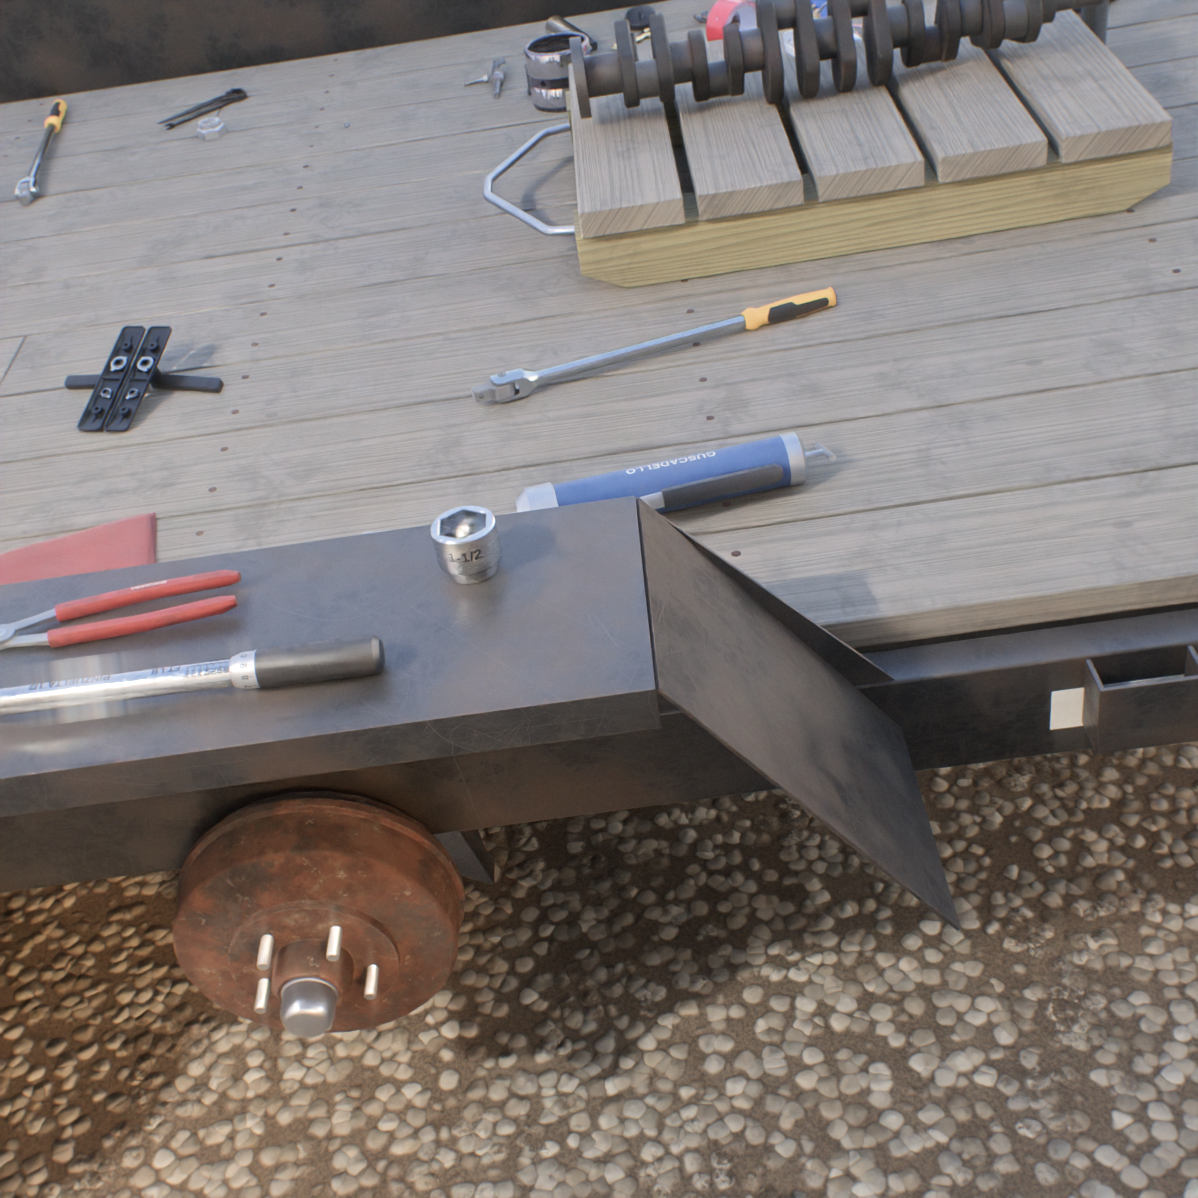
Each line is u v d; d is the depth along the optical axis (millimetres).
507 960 1934
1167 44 2538
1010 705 1496
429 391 1978
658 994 1860
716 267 2112
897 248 2106
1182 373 1755
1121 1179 1595
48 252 2524
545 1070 1797
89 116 3044
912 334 1915
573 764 1519
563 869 2042
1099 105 2065
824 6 2848
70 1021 1959
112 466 1938
